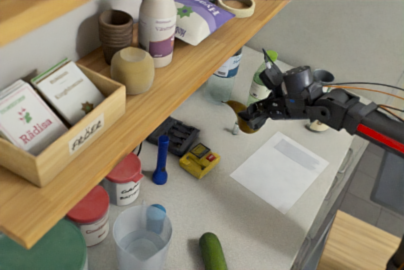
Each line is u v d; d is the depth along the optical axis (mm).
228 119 1325
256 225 1063
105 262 940
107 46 789
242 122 1077
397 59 1390
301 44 1533
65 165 641
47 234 804
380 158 2617
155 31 784
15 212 578
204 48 918
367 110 848
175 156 1187
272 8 1088
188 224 1038
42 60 748
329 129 1357
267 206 1109
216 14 915
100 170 648
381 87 1472
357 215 2281
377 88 1482
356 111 853
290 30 1523
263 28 1574
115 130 711
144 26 785
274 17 1526
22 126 622
